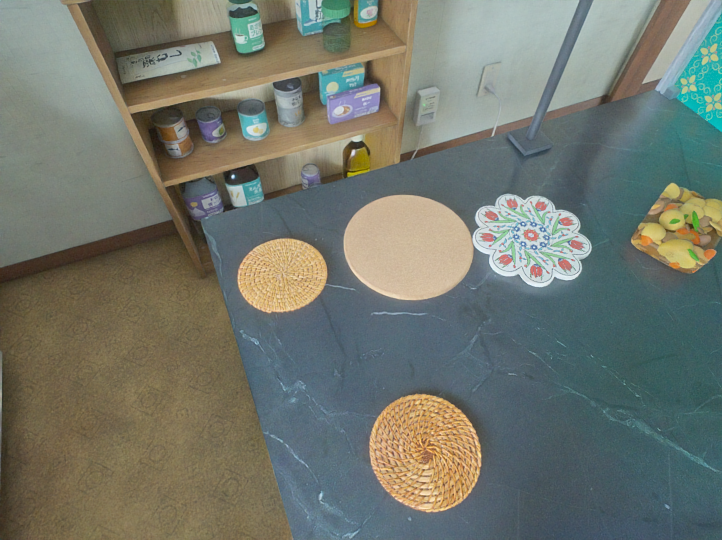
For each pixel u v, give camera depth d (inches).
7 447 47.29
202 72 41.52
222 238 28.08
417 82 60.63
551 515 19.80
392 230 28.21
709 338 24.77
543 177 31.60
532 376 23.35
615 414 22.33
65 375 51.69
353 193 30.44
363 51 43.97
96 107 46.62
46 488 45.18
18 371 51.88
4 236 53.78
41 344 53.78
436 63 59.50
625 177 31.72
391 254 27.16
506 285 26.48
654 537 19.43
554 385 23.10
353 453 21.07
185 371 52.16
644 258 27.76
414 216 28.89
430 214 29.01
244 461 46.80
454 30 56.74
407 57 45.69
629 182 31.44
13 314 55.96
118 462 46.59
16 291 57.80
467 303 25.74
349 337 24.41
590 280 26.78
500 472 20.73
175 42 44.21
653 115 35.65
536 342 24.44
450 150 33.03
